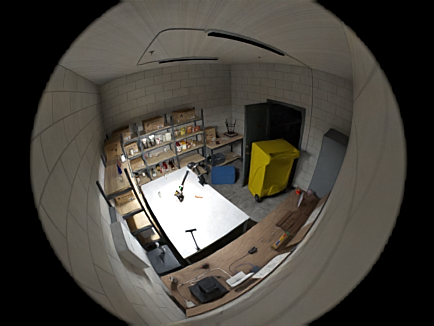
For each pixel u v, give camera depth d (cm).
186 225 204.8
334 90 177.9
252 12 40.1
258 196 328.2
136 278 70.5
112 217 113.2
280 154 279.4
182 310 78.9
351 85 132.2
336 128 210.6
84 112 99.3
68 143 53.9
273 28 61.6
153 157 346.6
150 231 197.3
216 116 430.1
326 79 181.2
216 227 201.7
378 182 5.1
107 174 160.4
